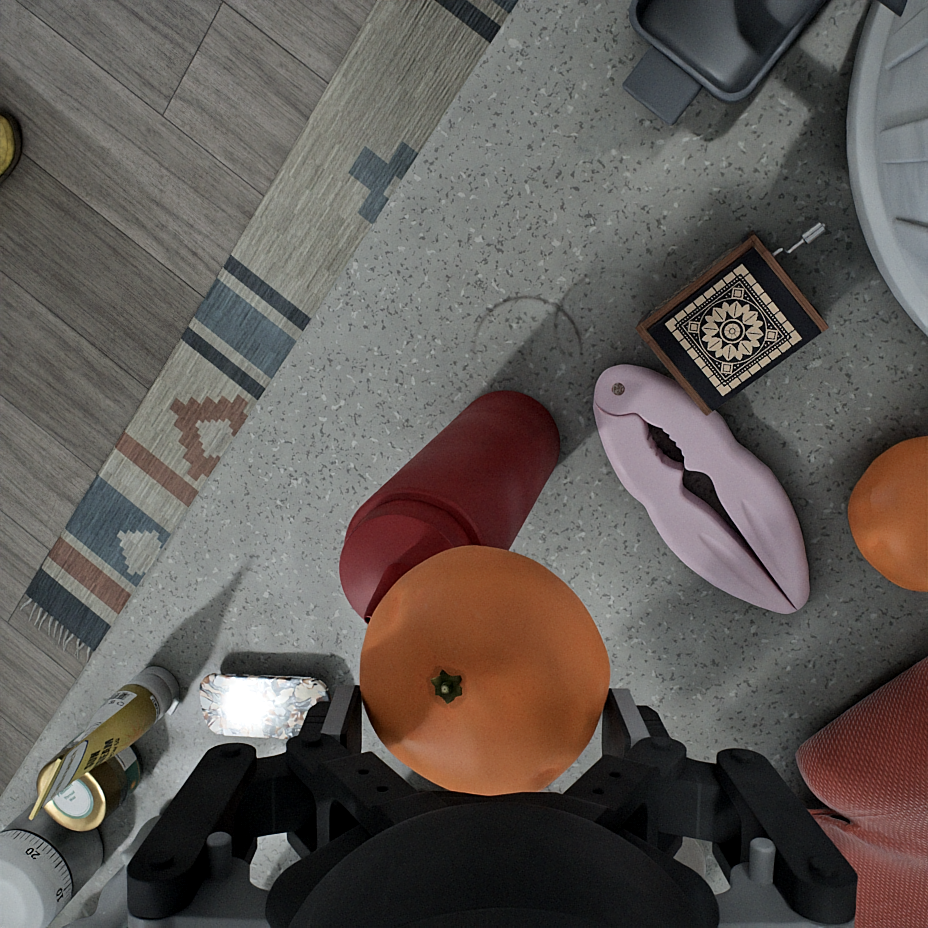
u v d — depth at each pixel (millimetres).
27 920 588
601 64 437
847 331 440
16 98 1521
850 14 407
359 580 335
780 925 178
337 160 1413
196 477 1615
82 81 1485
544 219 461
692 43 422
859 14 406
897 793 448
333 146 1409
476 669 250
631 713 258
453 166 466
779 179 431
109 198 1526
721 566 468
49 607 1767
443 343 490
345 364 507
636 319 463
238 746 228
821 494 463
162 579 572
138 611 583
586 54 437
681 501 464
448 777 258
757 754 232
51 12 1468
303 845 225
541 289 470
